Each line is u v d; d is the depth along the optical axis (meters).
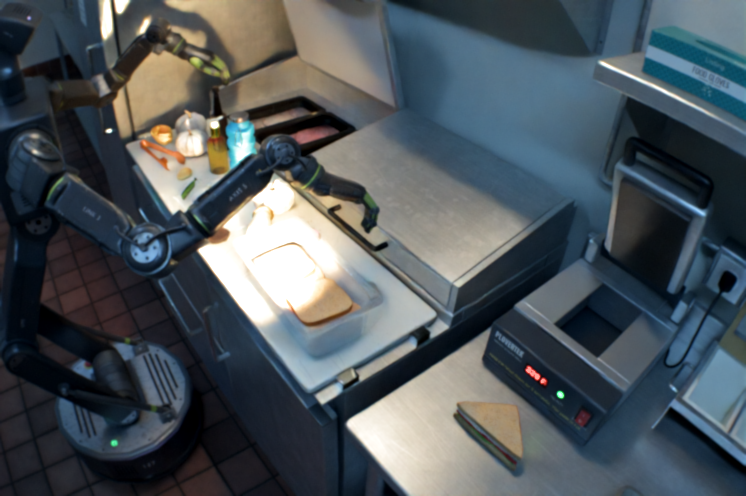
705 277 0.944
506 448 0.799
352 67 1.589
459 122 1.477
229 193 0.880
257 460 1.713
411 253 1.100
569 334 1.032
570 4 0.888
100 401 1.334
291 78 1.905
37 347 1.190
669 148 0.987
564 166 1.237
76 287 2.316
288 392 1.051
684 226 0.754
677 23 0.863
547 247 1.210
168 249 0.840
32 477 1.504
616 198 0.881
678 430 0.865
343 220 1.214
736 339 0.881
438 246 1.099
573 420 0.837
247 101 1.836
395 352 1.012
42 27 4.445
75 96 1.275
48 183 0.822
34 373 1.176
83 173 3.151
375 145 1.391
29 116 0.878
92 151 3.390
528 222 1.129
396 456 0.830
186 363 2.029
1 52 0.855
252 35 1.784
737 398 0.850
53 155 0.859
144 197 1.650
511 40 1.219
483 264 1.047
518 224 1.127
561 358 0.861
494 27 1.244
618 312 1.033
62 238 2.604
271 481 1.652
